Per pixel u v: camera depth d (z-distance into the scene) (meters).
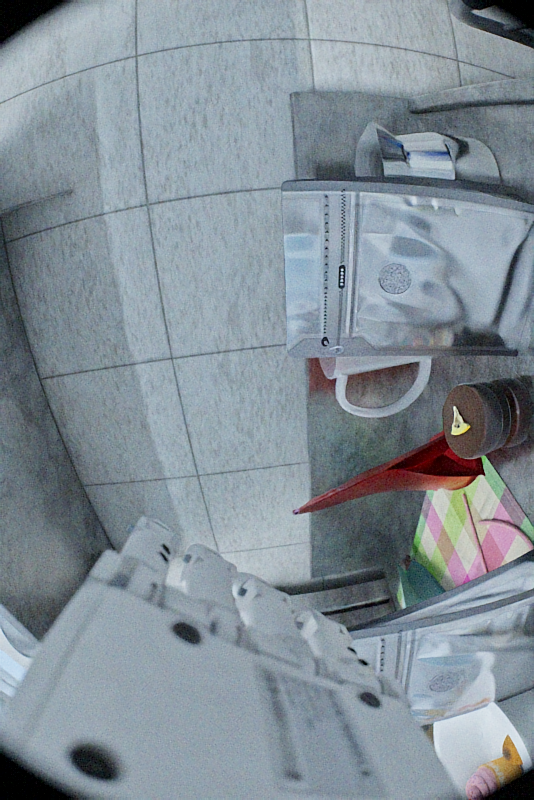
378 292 0.262
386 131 0.269
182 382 0.547
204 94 0.359
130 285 0.469
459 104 0.275
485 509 0.384
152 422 0.573
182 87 0.350
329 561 0.765
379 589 0.782
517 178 0.250
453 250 0.232
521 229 0.222
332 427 0.593
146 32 0.298
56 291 0.455
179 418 0.575
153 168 0.399
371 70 0.356
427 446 0.395
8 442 0.408
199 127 0.381
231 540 0.723
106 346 0.505
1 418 0.398
